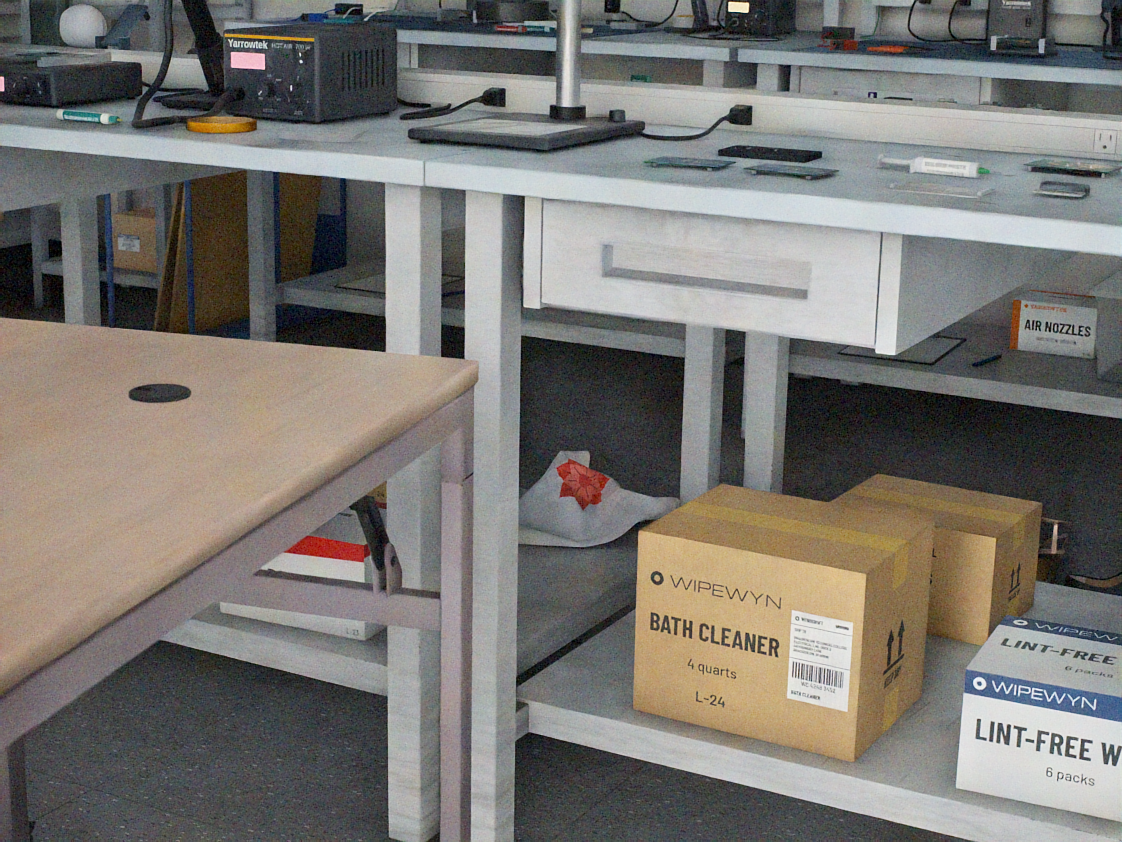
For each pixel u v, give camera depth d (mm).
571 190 2103
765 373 3031
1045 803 2180
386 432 1775
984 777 2206
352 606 2086
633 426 4550
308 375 1931
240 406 1806
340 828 2529
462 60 4811
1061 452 4398
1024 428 4601
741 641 2329
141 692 2954
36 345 2040
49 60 2720
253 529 1539
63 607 1280
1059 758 2160
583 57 5146
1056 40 4601
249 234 4999
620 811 2594
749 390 3051
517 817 2571
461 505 2011
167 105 2703
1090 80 3827
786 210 1984
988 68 3923
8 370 1928
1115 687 2138
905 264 1992
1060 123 2344
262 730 2827
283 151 2281
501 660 2352
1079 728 2142
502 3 2289
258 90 2538
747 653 2329
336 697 2952
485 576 2321
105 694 2943
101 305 5808
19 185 2854
